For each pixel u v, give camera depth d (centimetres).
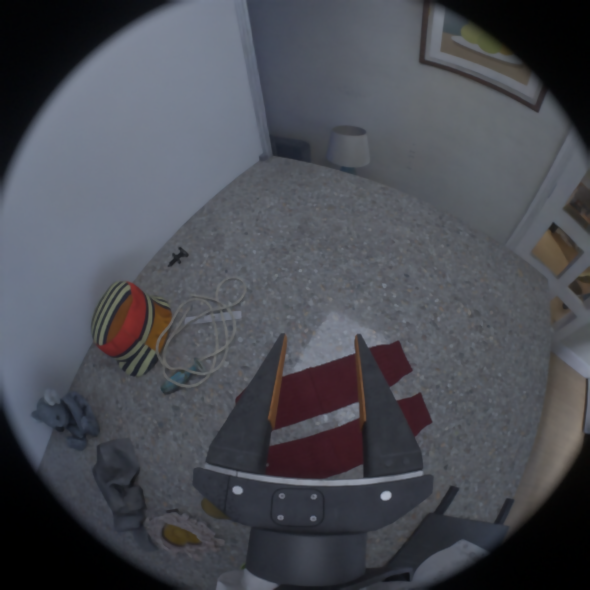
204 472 9.6
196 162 64.5
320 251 62.4
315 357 48.9
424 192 113.3
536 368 38.5
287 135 132.2
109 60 18.4
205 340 52.3
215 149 68.0
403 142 96.2
